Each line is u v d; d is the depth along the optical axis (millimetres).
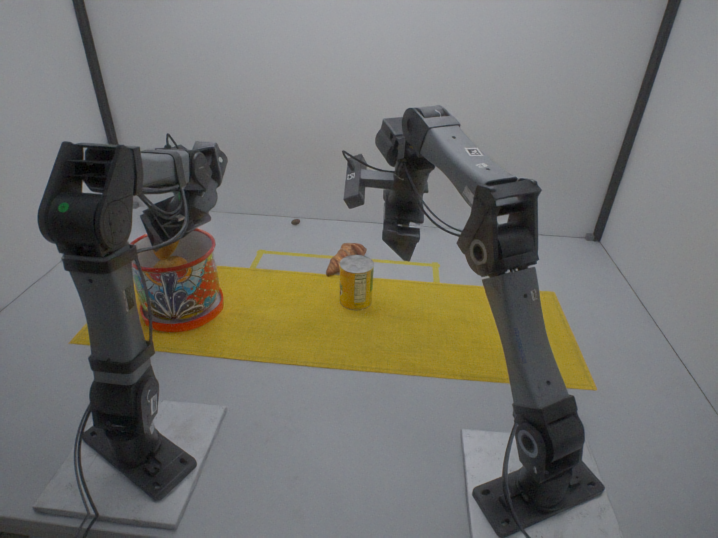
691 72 987
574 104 1199
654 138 1118
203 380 865
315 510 663
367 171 846
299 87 1239
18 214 1043
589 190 1318
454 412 822
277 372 889
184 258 1064
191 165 759
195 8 1157
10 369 869
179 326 964
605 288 1170
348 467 723
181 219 859
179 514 638
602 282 1193
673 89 1051
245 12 1153
